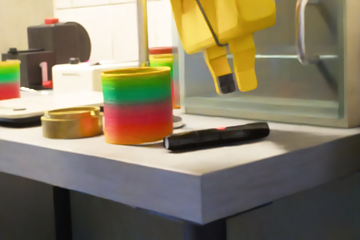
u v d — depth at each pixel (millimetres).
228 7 600
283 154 616
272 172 606
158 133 700
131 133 692
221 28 629
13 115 850
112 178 634
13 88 1070
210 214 553
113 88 694
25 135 795
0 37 1586
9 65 1060
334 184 1114
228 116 860
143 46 797
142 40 796
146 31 797
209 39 672
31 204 1668
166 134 708
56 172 707
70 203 1718
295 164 629
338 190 1109
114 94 694
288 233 1197
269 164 602
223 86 704
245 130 672
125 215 1550
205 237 602
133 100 688
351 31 724
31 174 746
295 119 782
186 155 625
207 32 672
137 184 607
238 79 644
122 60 1232
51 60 1402
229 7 597
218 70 714
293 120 784
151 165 591
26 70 1368
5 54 1425
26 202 1658
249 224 1265
